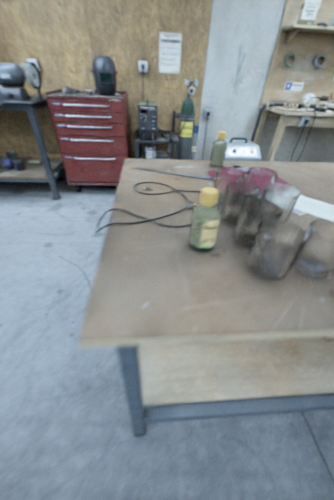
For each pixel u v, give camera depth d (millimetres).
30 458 805
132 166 943
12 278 1482
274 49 2198
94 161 2286
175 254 495
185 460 816
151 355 903
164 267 461
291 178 905
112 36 2070
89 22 2002
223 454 834
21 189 2556
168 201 699
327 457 838
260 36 2141
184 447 845
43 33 2026
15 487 748
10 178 2226
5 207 2218
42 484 756
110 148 2218
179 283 427
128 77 2268
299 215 660
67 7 1936
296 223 623
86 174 2364
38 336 1170
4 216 2085
